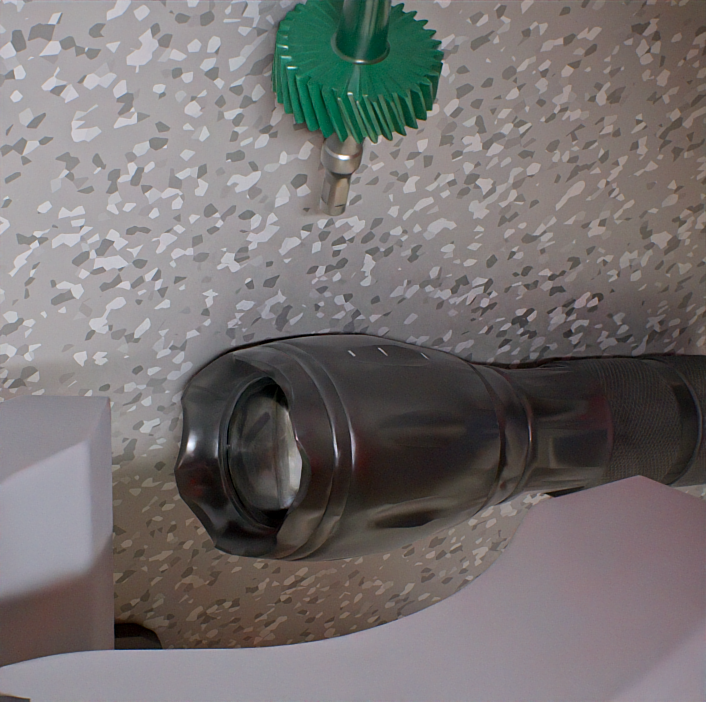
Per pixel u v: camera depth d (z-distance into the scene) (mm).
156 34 286
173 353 341
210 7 287
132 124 297
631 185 367
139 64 289
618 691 180
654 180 370
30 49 277
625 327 402
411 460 334
